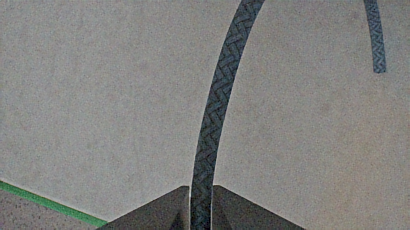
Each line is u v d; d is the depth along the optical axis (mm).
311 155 235
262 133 244
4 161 283
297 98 242
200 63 259
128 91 268
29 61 290
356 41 238
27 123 283
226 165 246
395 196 221
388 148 226
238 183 242
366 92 233
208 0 265
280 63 247
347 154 230
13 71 293
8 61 295
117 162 263
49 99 282
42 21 293
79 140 272
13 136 284
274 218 118
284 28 250
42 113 281
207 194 133
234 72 131
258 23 254
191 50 262
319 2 247
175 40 266
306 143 237
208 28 262
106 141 267
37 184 274
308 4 249
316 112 238
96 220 261
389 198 222
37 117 282
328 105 237
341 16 243
